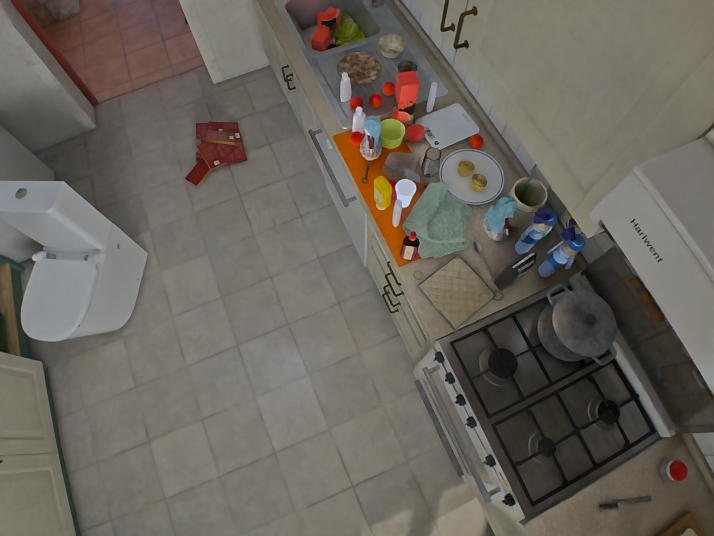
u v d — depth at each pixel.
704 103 0.517
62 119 2.627
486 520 1.909
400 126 1.604
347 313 2.299
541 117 0.864
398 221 1.448
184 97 2.891
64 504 1.800
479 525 1.902
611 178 0.741
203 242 2.466
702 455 1.154
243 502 1.951
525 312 1.383
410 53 1.804
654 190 0.508
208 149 2.563
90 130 2.801
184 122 2.806
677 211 0.495
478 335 1.356
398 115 1.573
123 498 1.952
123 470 2.001
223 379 2.172
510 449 1.225
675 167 0.519
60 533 1.694
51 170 2.597
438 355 1.374
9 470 1.574
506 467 1.206
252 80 2.938
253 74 2.960
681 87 0.543
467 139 1.629
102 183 2.634
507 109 0.962
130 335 2.261
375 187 1.416
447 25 1.050
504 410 1.258
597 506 1.145
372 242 1.866
